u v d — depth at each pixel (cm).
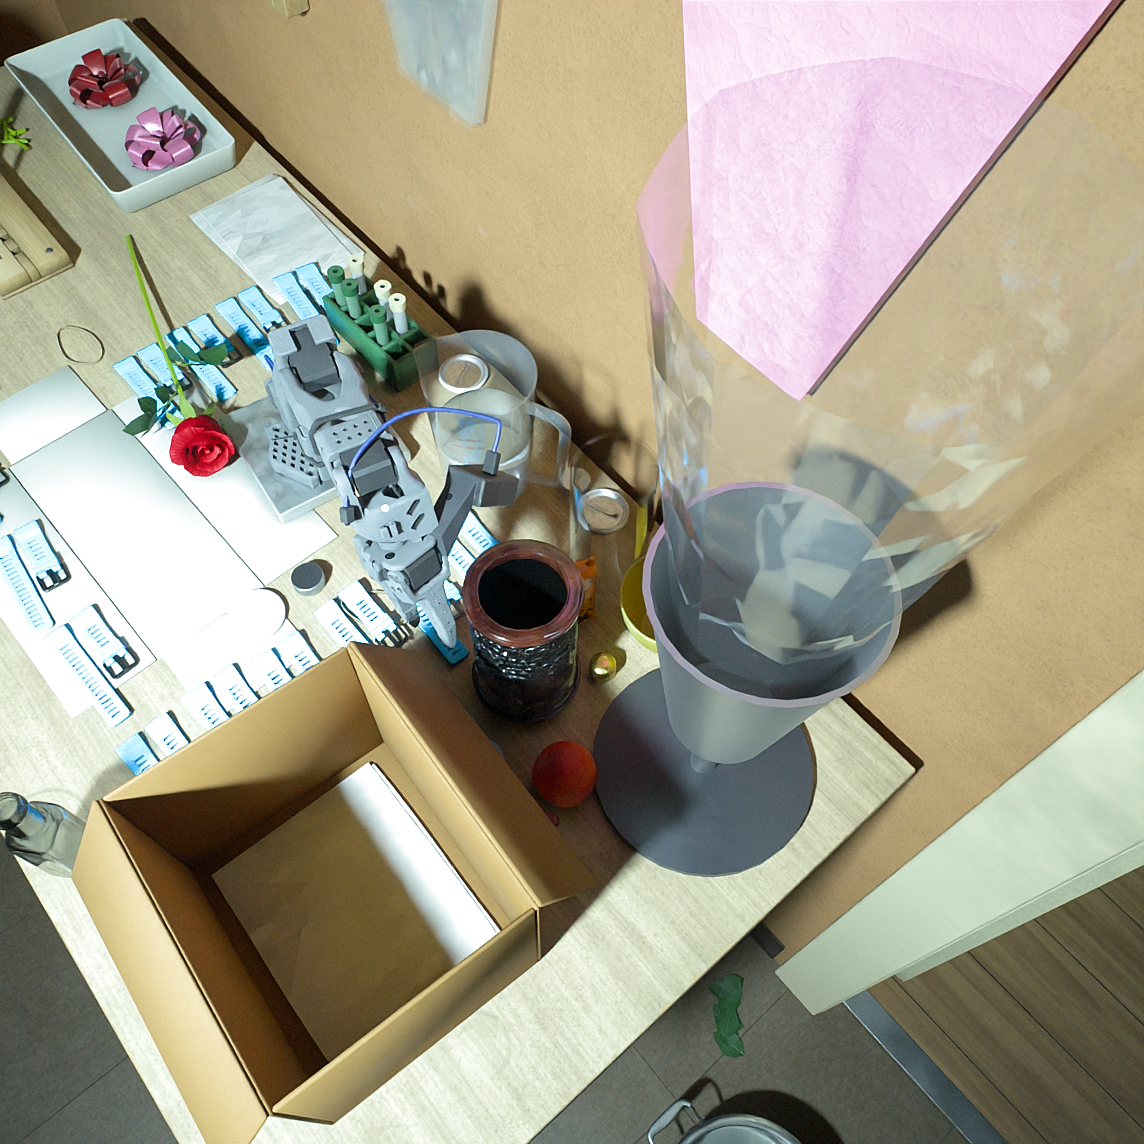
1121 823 73.8
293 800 88.0
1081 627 67.9
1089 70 46.8
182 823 78.0
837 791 90.3
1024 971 168.2
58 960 166.2
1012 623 73.1
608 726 92.1
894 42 51.3
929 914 108.0
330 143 120.6
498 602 88.3
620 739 91.4
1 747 90.9
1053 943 170.5
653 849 86.5
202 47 136.0
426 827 87.6
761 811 88.2
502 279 105.5
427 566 78.2
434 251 114.8
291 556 101.3
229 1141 62.7
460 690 94.6
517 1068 78.6
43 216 125.8
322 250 122.7
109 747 91.1
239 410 108.4
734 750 72.8
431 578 79.5
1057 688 73.3
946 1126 156.4
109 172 129.6
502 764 77.8
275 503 102.4
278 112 127.9
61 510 103.6
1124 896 174.7
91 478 105.7
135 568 100.3
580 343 100.1
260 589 98.8
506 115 87.3
